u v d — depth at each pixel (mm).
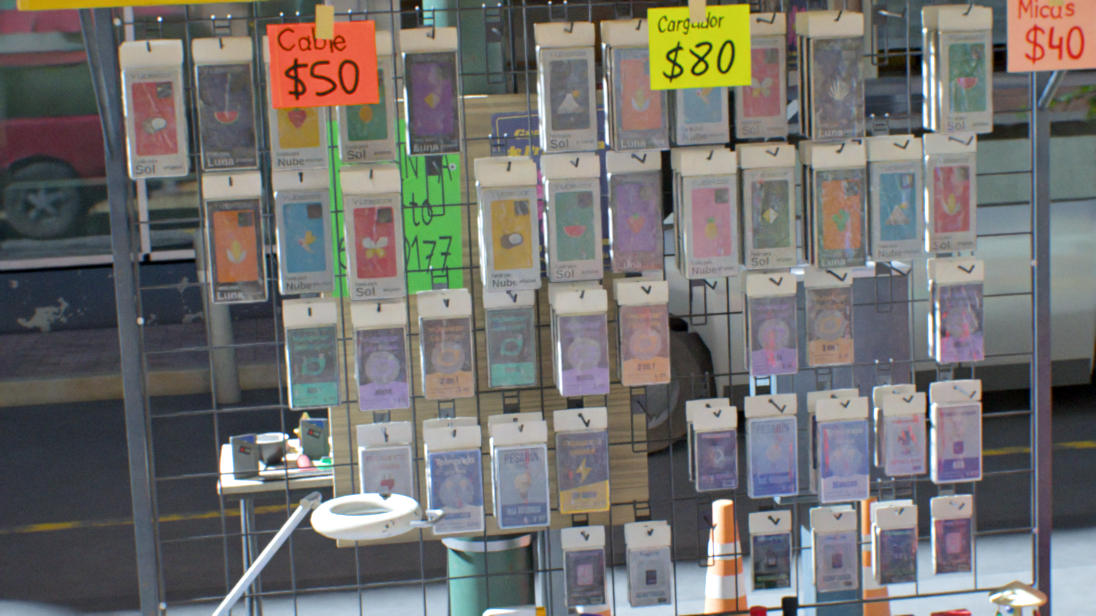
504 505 2898
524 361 2936
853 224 2909
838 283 3000
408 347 3054
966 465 3053
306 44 1955
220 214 2798
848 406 2969
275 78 1956
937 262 3020
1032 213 3071
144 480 2928
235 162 2791
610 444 3020
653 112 2837
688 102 2879
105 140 2813
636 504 3150
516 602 3172
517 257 2838
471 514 2892
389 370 2833
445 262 3043
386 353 2828
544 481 2902
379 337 2823
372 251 2804
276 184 2845
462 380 2888
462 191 3031
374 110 2810
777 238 2931
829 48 2863
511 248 2834
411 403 3068
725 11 2016
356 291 2809
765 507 3071
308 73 1960
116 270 2875
